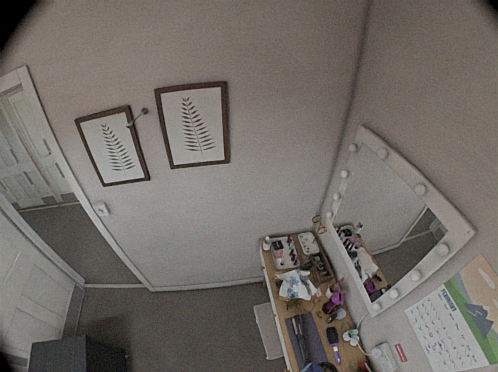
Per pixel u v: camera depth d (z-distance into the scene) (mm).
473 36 256
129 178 904
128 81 619
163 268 1527
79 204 2590
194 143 873
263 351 1449
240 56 669
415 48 446
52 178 2251
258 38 630
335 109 904
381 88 662
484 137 316
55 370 601
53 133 621
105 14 416
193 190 1068
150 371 1193
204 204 1152
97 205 942
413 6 381
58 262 1320
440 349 427
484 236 339
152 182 971
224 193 1128
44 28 348
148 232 1210
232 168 1028
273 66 721
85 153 753
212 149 916
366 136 787
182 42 581
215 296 1818
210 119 815
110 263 1925
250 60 688
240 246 1502
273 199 1238
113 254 2021
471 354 314
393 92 606
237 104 809
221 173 1035
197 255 1480
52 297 1118
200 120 807
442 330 437
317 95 841
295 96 830
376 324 801
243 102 808
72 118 624
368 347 842
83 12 378
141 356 1273
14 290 749
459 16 265
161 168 932
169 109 738
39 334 846
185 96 720
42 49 392
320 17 593
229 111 823
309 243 1442
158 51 578
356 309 987
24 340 695
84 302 1511
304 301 1118
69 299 1323
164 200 1068
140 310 1596
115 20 445
